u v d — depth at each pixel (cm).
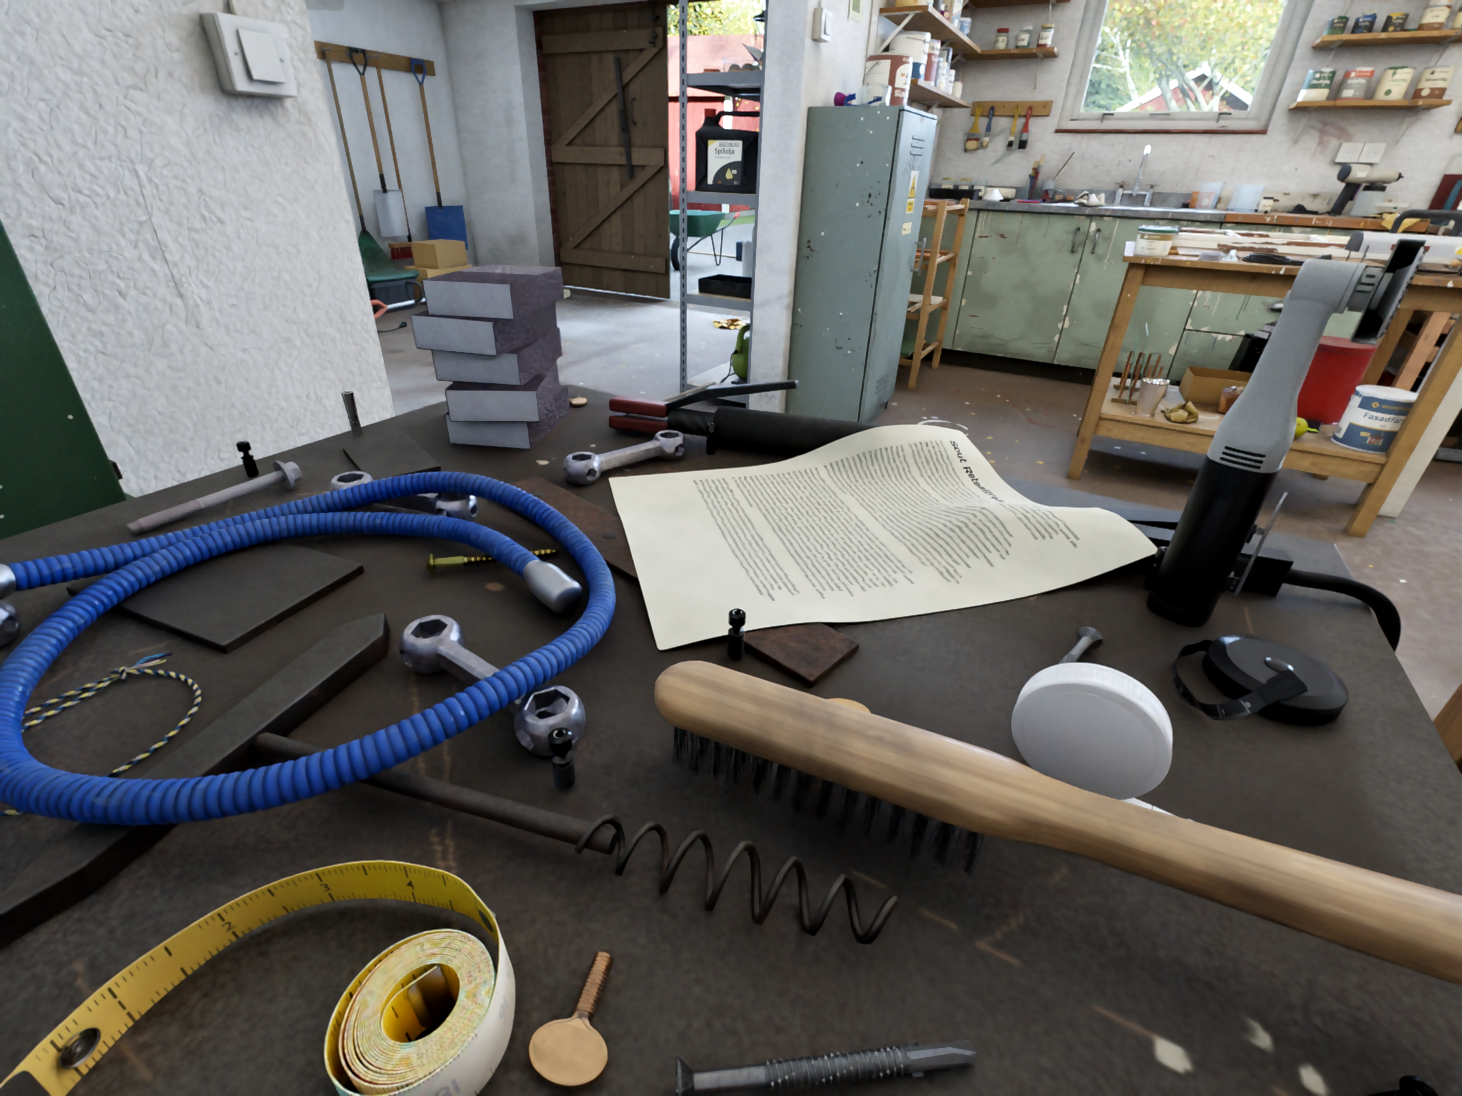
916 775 21.5
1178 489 250.2
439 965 17.4
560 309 524.5
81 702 28.2
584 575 38.0
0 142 74.8
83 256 83.3
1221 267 206.5
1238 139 342.3
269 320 103.9
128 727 27.0
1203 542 33.4
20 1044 17.4
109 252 85.3
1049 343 370.9
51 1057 16.0
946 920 21.0
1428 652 165.9
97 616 32.0
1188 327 337.6
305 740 26.7
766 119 246.9
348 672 29.3
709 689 24.8
